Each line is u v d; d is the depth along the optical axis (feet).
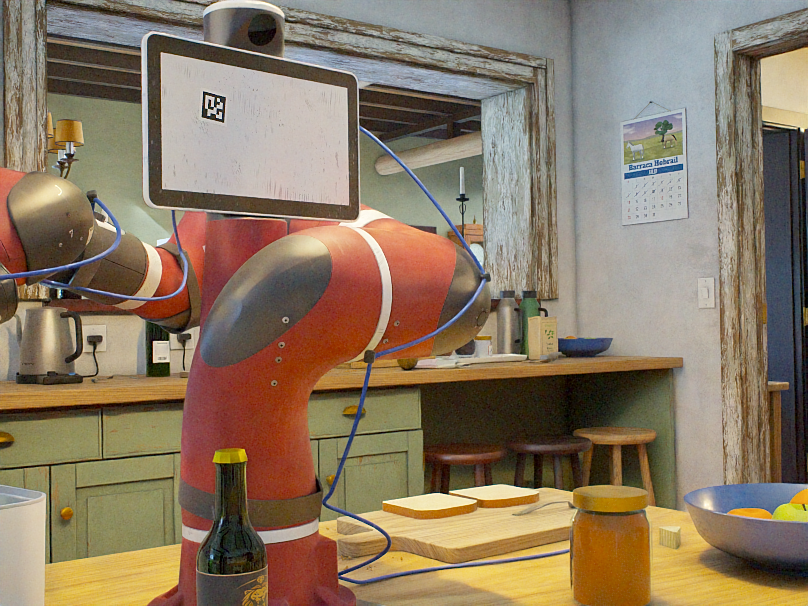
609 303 14.093
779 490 4.298
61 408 8.395
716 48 12.583
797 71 18.119
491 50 13.608
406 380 10.239
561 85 14.541
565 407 14.361
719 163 12.550
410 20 12.940
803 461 17.963
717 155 12.574
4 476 8.046
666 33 13.273
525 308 13.383
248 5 3.208
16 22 9.902
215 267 3.215
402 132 35.067
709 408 12.734
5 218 2.860
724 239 12.493
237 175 3.193
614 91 14.009
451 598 3.509
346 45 12.231
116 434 8.608
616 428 13.020
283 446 3.107
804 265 18.016
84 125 29.913
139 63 26.540
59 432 8.322
